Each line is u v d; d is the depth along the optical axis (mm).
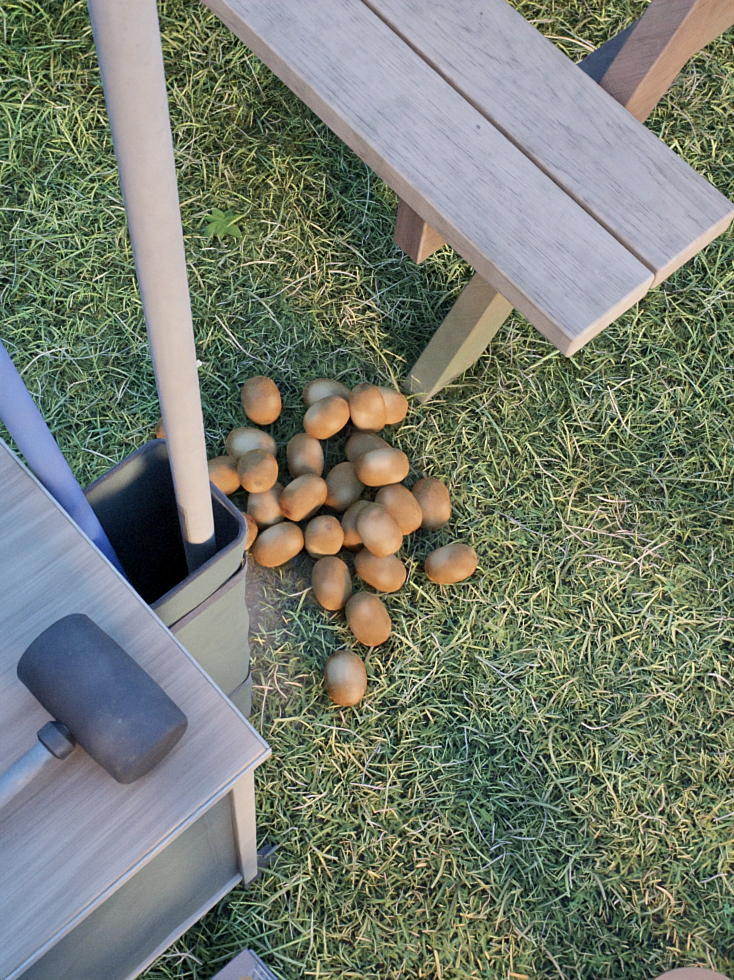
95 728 777
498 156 1385
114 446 1687
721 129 1966
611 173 1386
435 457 1715
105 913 941
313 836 1532
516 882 1524
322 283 1821
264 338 1782
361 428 1672
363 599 1591
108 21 478
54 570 866
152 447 1017
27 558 868
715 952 1514
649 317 1829
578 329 1311
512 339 1801
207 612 1076
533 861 1539
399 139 1385
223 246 1828
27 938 779
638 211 1370
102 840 802
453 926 1505
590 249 1348
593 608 1664
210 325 1773
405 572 1631
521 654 1634
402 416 1716
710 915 1525
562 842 1549
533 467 1728
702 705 1625
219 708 838
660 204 1375
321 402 1658
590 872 1535
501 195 1366
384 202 1868
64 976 1025
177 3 1988
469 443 1734
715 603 1678
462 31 1444
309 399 1712
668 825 1566
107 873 795
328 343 1785
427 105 1404
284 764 1562
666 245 1356
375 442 1677
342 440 1731
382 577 1613
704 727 1614
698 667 1631
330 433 1668
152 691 791
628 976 1499
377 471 1629
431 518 1652
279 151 1900
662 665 1641
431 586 1660
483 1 1462
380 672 1612
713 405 1788
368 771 1565
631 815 1566
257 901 1491
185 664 847
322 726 1582
